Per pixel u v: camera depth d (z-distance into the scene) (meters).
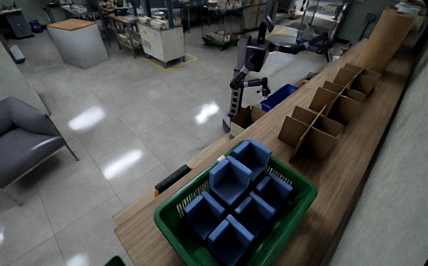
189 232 0.360
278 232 0.331
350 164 0.486
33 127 1.923
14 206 1.905
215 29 6.354
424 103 0.429
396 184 0.299
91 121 2.875
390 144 0.488
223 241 0.338
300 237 0.359
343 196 0.421
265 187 0.393
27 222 1.795
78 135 2.656
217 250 0.328
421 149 0.293
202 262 0.325
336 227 0.372
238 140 0.542
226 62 4.458
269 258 0.271
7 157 1.758
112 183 2.119
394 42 0.740
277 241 0.288
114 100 3.281
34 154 1.876
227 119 2.591
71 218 1.833
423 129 0.337
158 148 2.504
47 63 4.327
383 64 0.804
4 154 1.770
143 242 0.349
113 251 1.638
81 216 1.849
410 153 0.326
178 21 3.836
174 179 0.639
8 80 2.421
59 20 6.372
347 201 0.412
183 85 3.670
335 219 0.384
